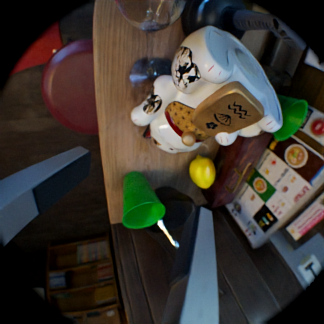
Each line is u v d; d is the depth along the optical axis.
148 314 0.316
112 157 0.317
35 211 0.058
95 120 0.536
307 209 0.346
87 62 0.418
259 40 0.257
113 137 0.290
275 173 0.389
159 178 0.407
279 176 0.380
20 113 0.902
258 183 0.441
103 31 0.184
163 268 0.401
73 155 0.071
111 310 1.488
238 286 0.388
